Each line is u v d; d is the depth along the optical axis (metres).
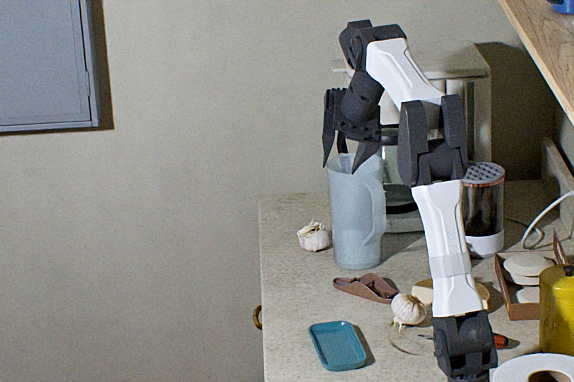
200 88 3.115
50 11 2.948
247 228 3.230
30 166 3.165
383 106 2.825
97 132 3.143
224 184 3.192
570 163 3.017
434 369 2.435
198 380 3.357
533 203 3.034
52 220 3.210
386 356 2.482
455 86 2.822
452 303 2.259
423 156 2.266
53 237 3.224
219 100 3.126
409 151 2.257
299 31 3.078
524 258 2.707
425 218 2.295
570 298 2.401
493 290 2.685
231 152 3.167
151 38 3.074
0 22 2.953
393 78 2.342
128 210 3.207
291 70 3.107
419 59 2.882
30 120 3.028
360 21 2.532
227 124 3.145
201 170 3.180
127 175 3.179
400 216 2.920
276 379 2.430
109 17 3.056
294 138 3.160
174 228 3.225
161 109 3.129
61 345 3.316
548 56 2.127
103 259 3.246
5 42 2.967
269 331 2.583
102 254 3.242
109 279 3.263
